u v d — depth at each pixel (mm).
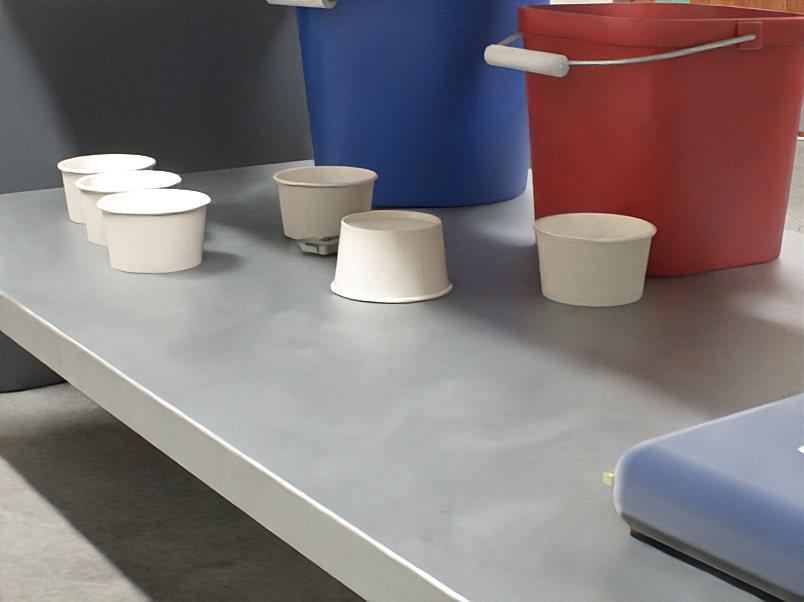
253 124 1731
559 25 1145
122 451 1458
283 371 906
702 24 1075
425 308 1050
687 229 1131
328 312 1041
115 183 1312
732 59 1101
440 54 1356
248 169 1632
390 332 990
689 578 616
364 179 1316
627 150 1111
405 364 919
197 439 811
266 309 1049
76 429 1521
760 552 583
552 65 1087
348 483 726
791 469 620
